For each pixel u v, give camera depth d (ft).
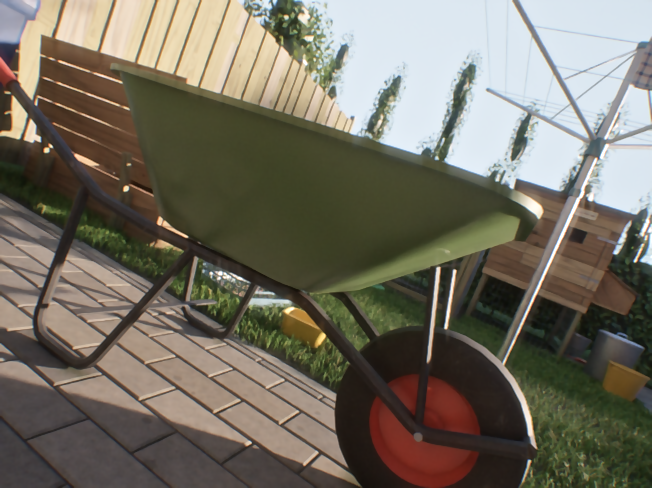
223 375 3.526
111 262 5.224
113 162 6.948
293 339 4.915
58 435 2.184
